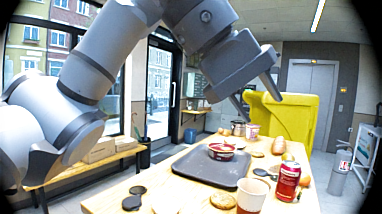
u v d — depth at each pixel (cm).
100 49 21.1
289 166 49.7
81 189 194.6
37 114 18.7
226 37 22.3
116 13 20.2
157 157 306.1
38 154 16.6
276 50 416.1
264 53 22.6
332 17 238.8
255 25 328.0
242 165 76.2
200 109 383.7
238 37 22.4
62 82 21.3
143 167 259.2
